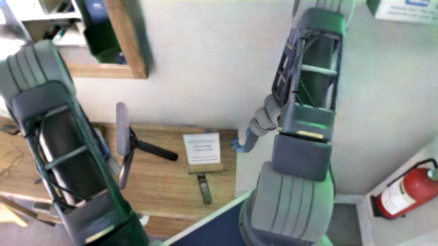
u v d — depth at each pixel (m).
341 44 0.417
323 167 0.382
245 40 0.668
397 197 0.961
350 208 1.572
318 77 0.417
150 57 0.743
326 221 0.365
